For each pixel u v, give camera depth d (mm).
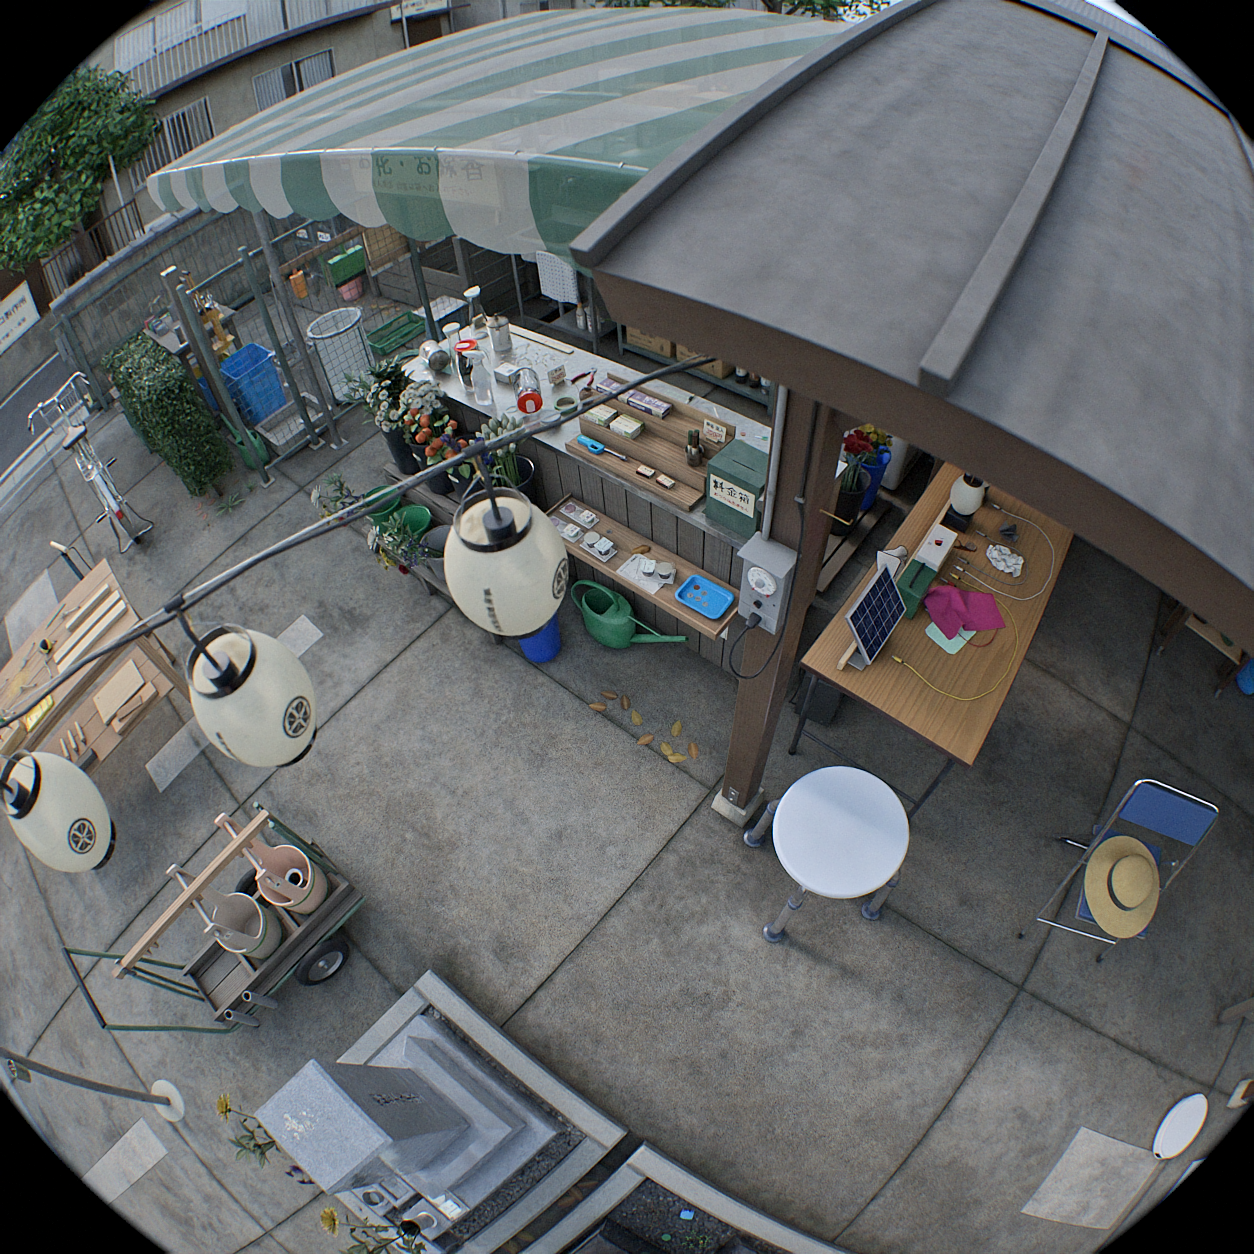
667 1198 1673
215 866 1806
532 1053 2120
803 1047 2083
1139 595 3153
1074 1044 1897
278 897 2186
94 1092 1737
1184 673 2837
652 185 739
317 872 2207
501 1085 1784
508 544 899
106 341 4720
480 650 3162
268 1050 2066
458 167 1070
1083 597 3166
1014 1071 1890
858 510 3282
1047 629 3063
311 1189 1697
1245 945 1902
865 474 3227
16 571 3807
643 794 2716
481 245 1217
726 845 2571
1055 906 2270
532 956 2344
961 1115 1823
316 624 3303
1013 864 2406
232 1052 2038
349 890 2287
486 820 2674
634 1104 1995
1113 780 2558
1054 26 835
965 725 2020
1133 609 3101
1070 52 774
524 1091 1933
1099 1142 1562
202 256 5114
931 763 2708
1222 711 2673
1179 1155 1285
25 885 2364
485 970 2312
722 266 695
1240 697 2702
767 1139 1879
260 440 4017
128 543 3813
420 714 2975
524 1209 1625
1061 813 2506
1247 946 1893
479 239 1203
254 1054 2047
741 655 2827
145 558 3706
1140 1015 1888
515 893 2492
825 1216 1647
